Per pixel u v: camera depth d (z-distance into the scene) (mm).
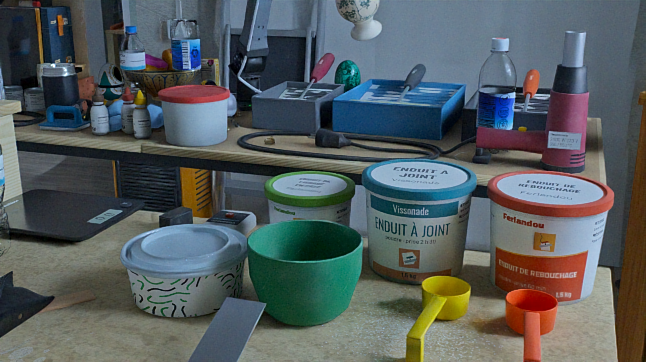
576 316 850
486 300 889
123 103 1596
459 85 1809
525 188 893
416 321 768
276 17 3075
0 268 977
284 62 2992
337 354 768
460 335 807
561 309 867
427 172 957
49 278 947
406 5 2889
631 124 2746
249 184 3125
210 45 3208
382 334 809
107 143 1548
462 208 913
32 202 1179
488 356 765
